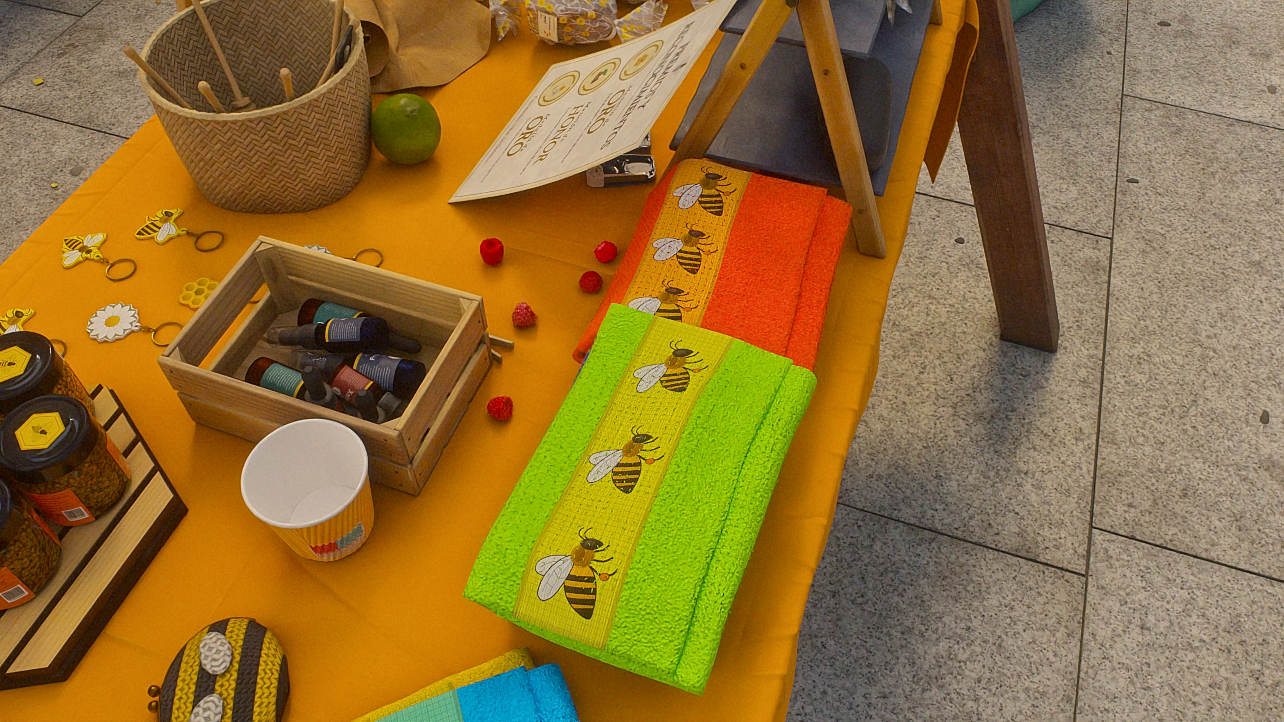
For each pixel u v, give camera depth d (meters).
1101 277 1.990
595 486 0.675
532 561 0.640
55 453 0.696
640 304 0.789
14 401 0.729
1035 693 1.462
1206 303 1.947
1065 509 1.658
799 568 0.754
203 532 0.769
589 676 0.701
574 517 0.662
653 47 0.937
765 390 0.723
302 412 0.743
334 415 0.732
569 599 0.631
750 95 1.009
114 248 0.961
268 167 0.927
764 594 0.741
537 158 0.940
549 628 0.631
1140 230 2.074
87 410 0.719
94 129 2.262
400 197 1.007
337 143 0.949
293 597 0.737
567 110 0.977
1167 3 2.617
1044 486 1.685
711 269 0.820
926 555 1.603
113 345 0.885
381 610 0.731
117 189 1.013
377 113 0.989
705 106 0.870
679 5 1.226
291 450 0.747
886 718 1.439
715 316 0.783
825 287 0.818
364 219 0.987
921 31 1.083
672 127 1.079
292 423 0.733
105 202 1.001
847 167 0.888
